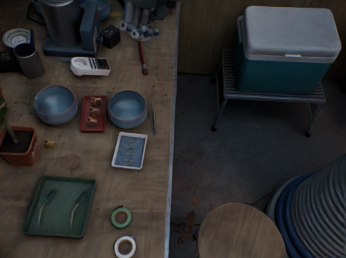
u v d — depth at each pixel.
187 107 2.277
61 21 1.197
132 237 0.948
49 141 1.077
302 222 1.558
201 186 1.974
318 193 1.474
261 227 1.251
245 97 1.943
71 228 0.955
